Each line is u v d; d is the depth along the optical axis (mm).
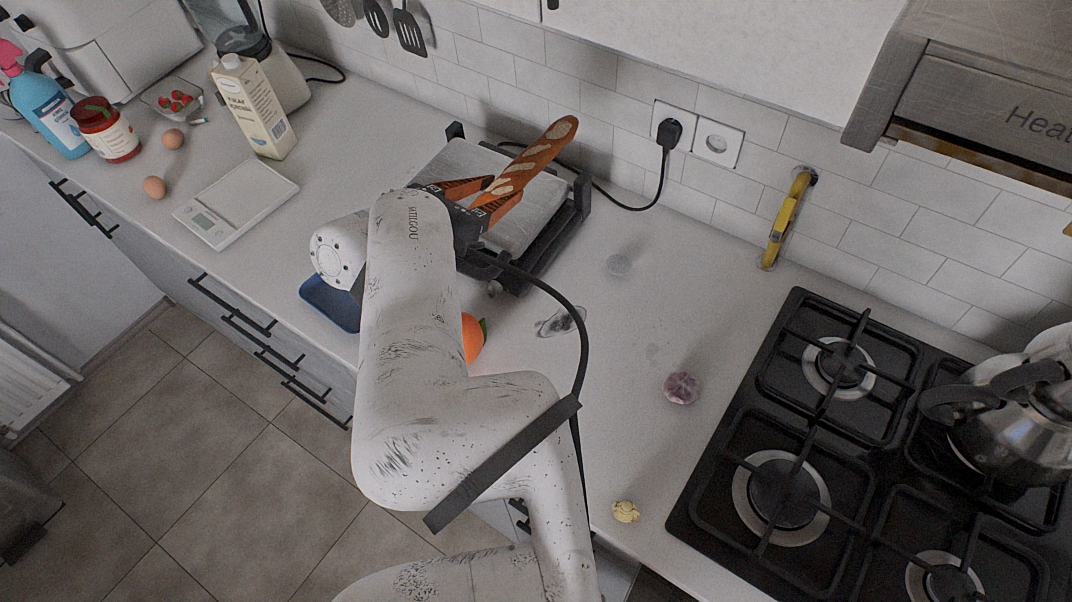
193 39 1567
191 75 1555
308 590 1688
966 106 312
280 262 1192
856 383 984
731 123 991
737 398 980
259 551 1753
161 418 2006
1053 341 728
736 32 524
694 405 983
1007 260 886
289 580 1705
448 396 388
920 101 323
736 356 1029
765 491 870
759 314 1073
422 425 373
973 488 882
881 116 341
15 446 1973
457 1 1144
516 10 647
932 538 847
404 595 351
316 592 1684
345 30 1417
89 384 2091
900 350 1014
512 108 1278
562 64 1109
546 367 1034
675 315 1080
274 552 1750
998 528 850
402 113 1428
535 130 1287
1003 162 327
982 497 859
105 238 1941
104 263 1974
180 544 1774
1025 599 799
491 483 369
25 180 1678
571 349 1052
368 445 372
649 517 888
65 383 1931
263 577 1713
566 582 361
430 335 455
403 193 582
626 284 1123
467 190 857
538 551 381
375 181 1305
